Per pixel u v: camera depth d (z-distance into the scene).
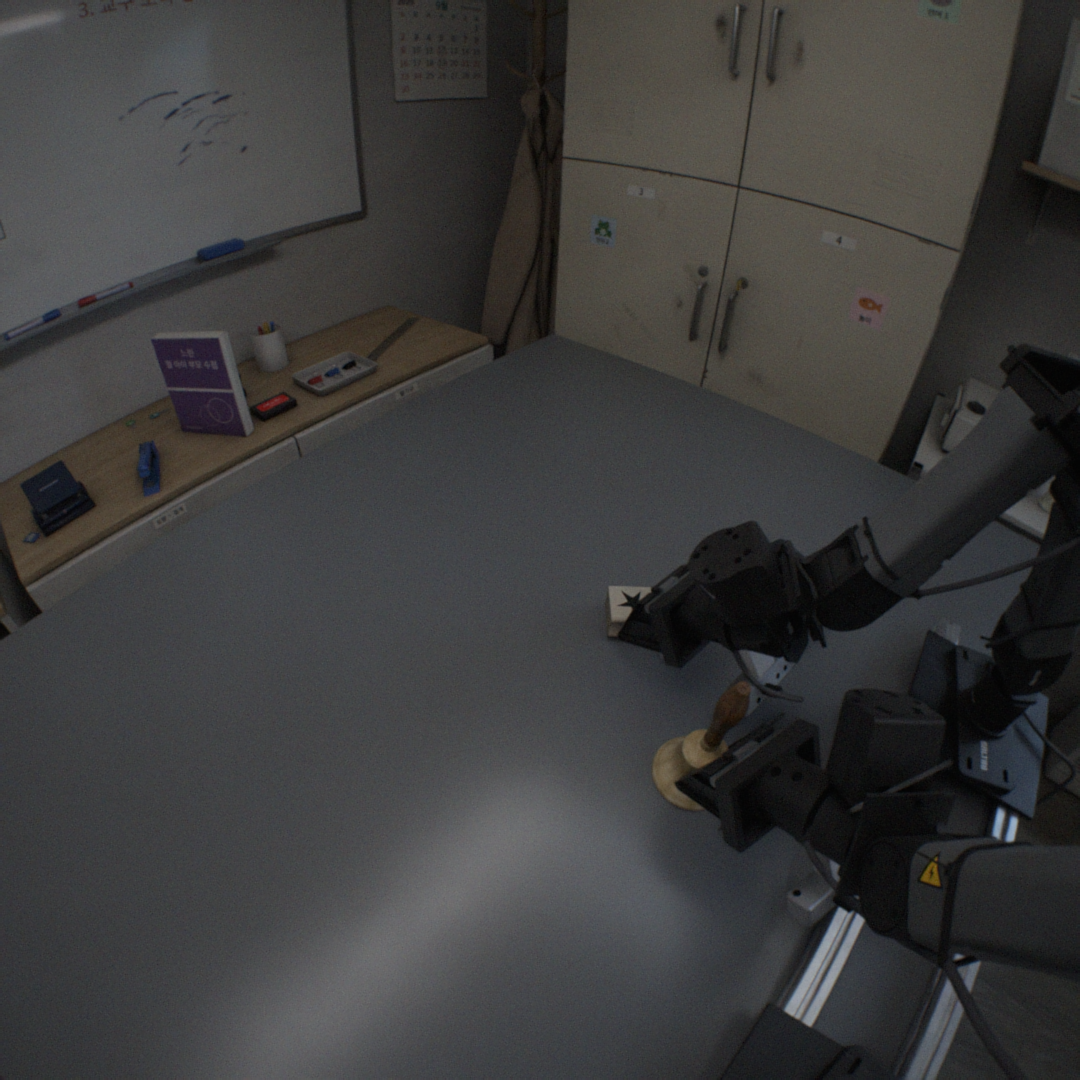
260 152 1.123
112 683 0.594
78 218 0.902
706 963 0.401
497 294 1.648
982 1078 0.722
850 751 0.325
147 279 1.085
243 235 1.210
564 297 1.414
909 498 0.385
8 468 1.031
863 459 0.952
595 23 0.932
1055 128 0.642
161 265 1.097
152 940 0.395
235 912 0.425
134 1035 0.330
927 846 0.231
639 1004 0.380
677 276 1.177
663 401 1.076
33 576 0.827
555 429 0.992
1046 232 0.901
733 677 0.619
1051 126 0.645
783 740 0.416
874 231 0.850
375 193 1.430
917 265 0.829
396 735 0.568
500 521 0.812
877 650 0.640
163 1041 0.331
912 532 0.371
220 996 0.368
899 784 0.295
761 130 0.877
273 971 0.390
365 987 0.388
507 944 0.420
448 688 0.611
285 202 1.243
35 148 0.759
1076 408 0.253
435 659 0.639
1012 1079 0.109
